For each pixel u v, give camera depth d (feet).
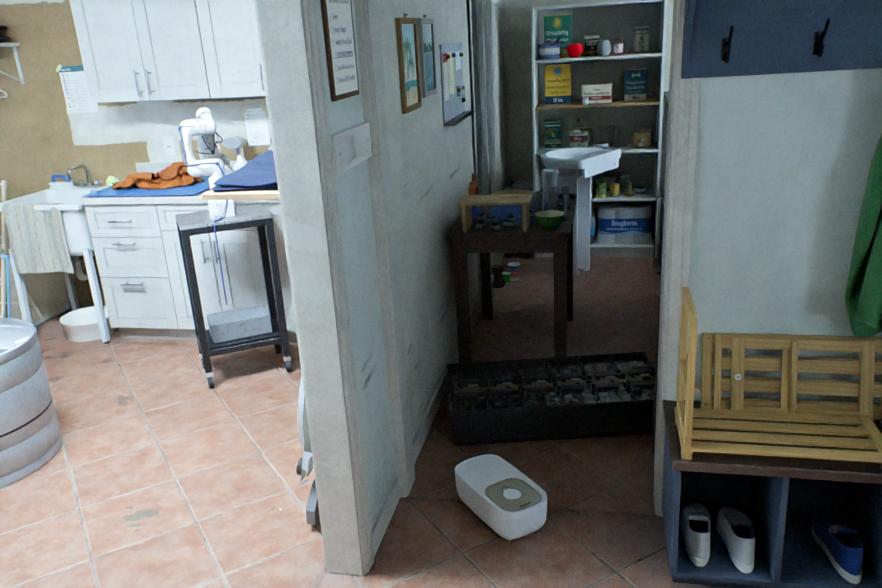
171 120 15.459
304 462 8.569
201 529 9.177
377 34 8.027
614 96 18.688
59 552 8.943
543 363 12.024
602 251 18.823
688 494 8.702
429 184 11.101
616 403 10.487
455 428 10.569
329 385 7.505
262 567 8.443
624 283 16.883
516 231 11.864
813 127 7.233
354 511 7.948
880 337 7.703
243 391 12.753
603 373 11.460
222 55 13.701
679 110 7.377
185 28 13.679
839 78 7.056
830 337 7.800
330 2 6.907
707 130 7.429
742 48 7.072
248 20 13.396
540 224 11.806
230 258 14.118
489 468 9.300
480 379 11.590
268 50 6.524
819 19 6.874
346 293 7.365
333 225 7.021
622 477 9.687
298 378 13.113
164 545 8.931
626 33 18.171
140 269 14.565
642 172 19.145
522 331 14.550
